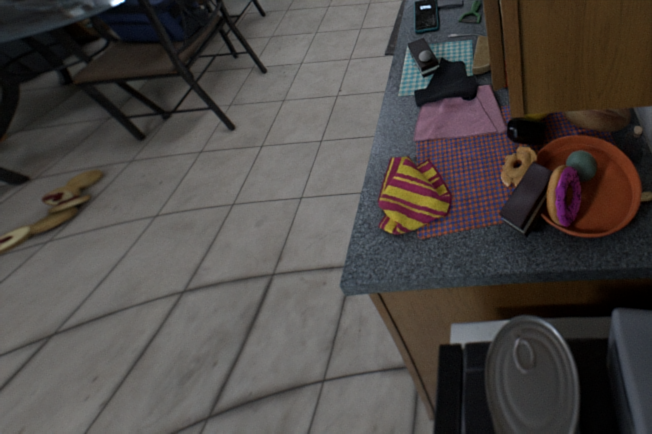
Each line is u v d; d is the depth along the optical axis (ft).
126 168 7.333
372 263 2.683
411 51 4.026
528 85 1.826
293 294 5.487
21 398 5.475
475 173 3.089
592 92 1.857
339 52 9.109
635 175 2.828
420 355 3.454
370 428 4.569
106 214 6.758
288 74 8.715
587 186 2.900
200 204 6.618
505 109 3.523
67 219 6.824
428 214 2.829
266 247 5.978
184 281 5.829
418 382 3.736
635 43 1.690
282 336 5.189
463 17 4.571
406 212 2.857
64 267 6.315
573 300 2.916
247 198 6.594
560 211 2.545
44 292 6.150
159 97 8.562
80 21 10.093
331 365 4.926
